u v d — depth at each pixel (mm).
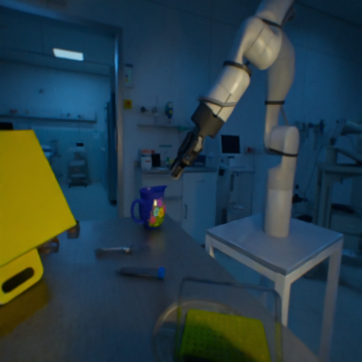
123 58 2385
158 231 774
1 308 410
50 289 463
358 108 4205
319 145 3878
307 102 3623
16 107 5460
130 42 2394
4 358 321
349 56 3909
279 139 722
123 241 690
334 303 826
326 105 3824
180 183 2411
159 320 384
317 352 1445
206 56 2783
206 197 2570
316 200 2490
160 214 773
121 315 402
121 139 2476
